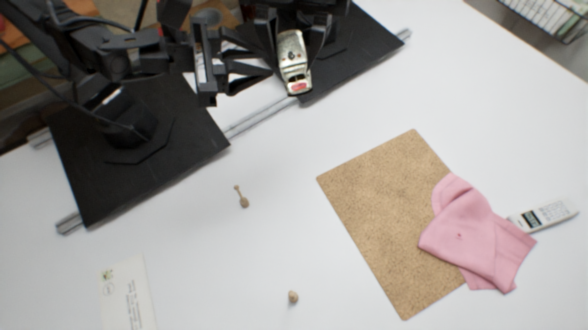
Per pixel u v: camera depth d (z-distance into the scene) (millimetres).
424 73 924
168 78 905
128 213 756
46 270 700
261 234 719
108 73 402
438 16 1036
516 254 674
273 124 860
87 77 660
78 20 389
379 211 731
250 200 759
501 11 1284
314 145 824
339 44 930
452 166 781
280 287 665
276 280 672
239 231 725
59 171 817
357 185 764
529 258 673
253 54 484
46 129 844
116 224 744
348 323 629
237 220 737
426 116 853
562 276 654
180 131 817
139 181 754
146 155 777
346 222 722
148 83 899
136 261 699
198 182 787
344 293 655
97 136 809
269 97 904
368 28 969
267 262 690
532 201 731
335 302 648
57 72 1733
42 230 744
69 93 1841
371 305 642
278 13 1018
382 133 833
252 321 637
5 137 1670
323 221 728
